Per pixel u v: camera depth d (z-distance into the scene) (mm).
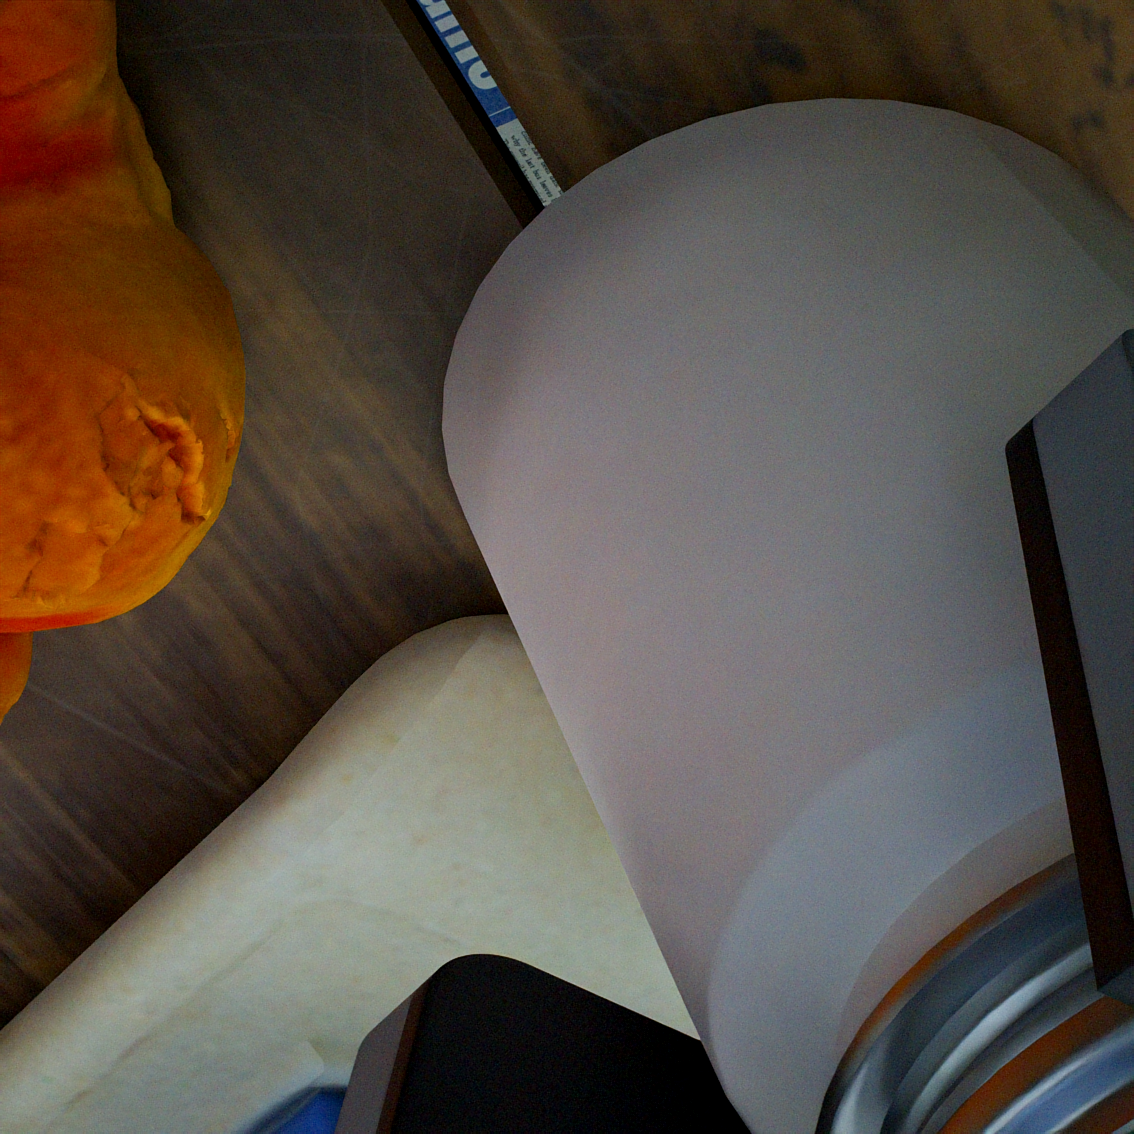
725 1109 103
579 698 117
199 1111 181
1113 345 77
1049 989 78
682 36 152
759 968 92
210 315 137
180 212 155
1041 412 79
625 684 109
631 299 132
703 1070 105
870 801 88
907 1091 82
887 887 88
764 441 110
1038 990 78
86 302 128
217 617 174
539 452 131
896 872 88
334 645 177
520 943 171
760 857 91
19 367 124
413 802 163
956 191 132
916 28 154
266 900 165
